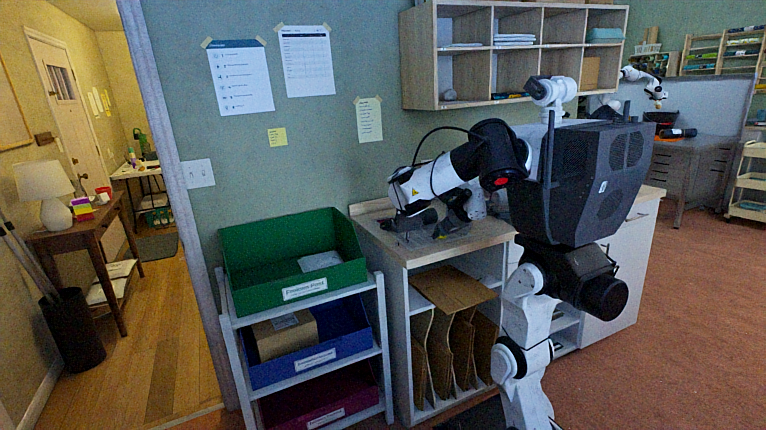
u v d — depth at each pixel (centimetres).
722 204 393.2
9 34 259.1
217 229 164.0
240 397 139.2
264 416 172.3
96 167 387.3
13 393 181.7
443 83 190.6
